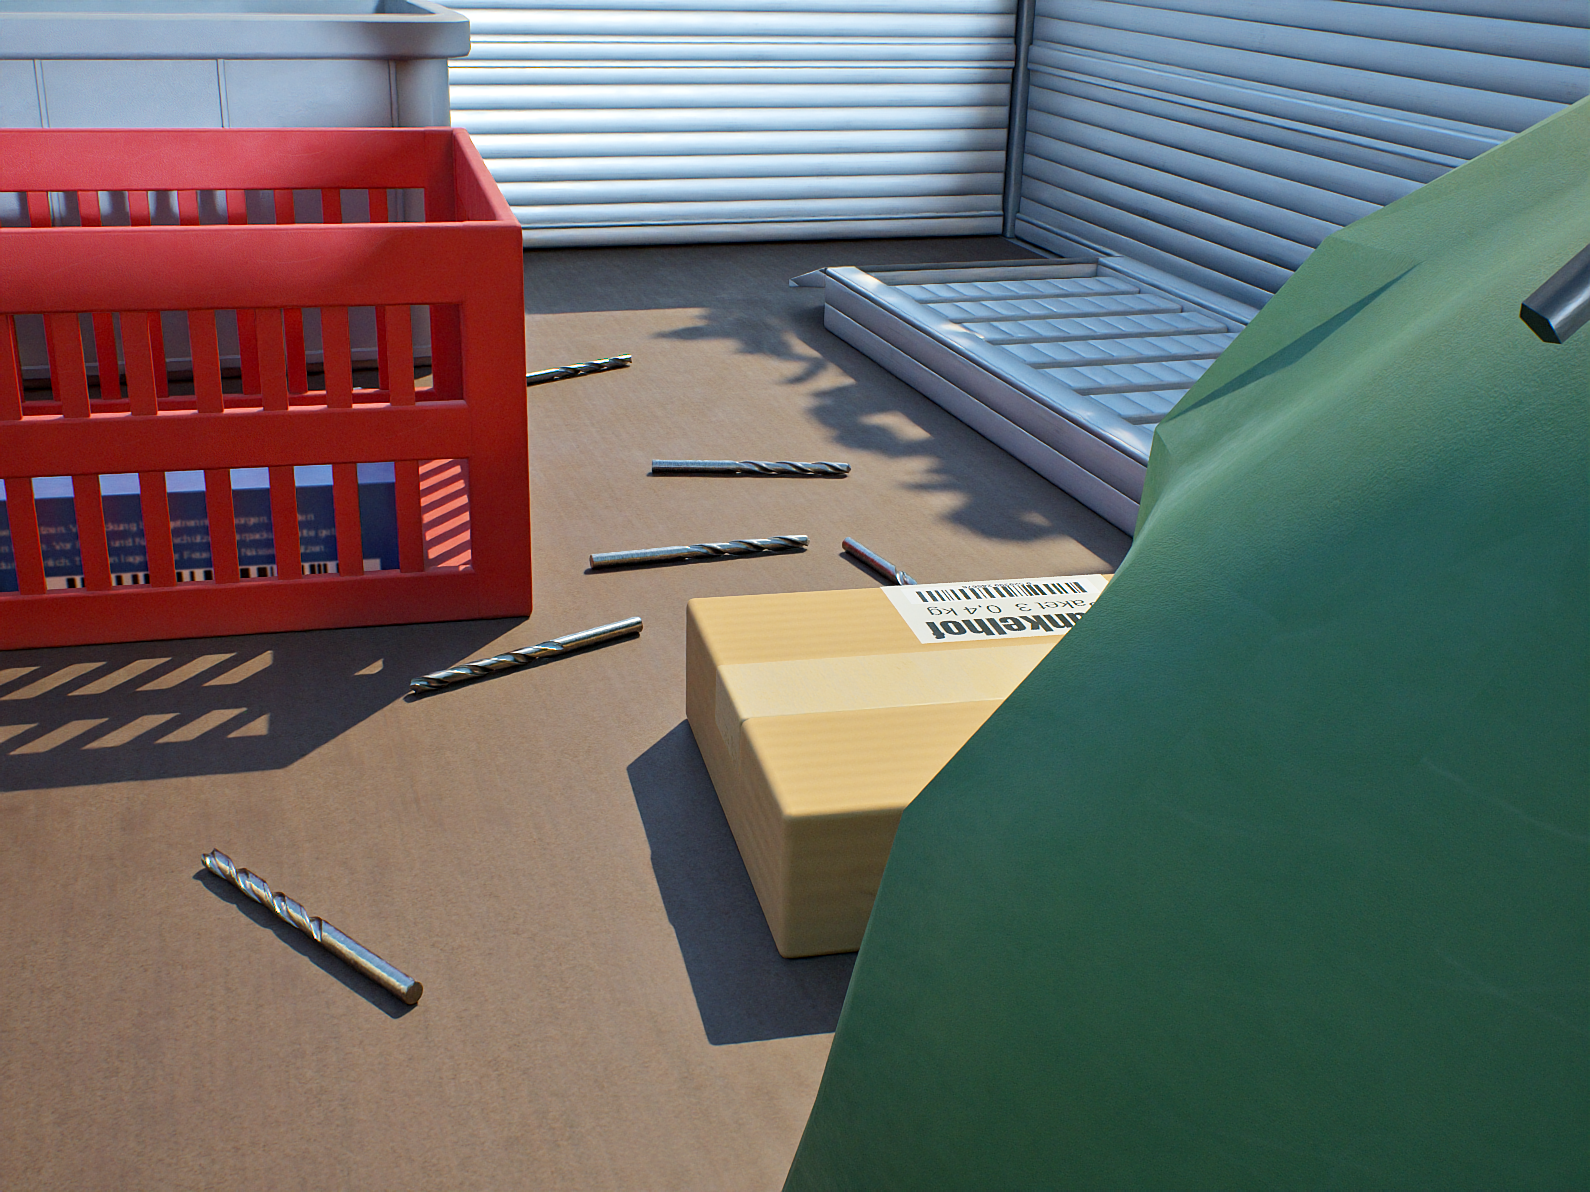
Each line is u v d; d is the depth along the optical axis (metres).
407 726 0.659
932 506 0.915
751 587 0.801
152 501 0.703
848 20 1.527
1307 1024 0.177
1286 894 0.179
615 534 0.861
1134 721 0.194
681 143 1.521
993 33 1.572
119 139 0.918
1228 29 1.273
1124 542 0.872
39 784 0.609
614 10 1.463
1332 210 1.174
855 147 1.571
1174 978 0.186
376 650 0.723
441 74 1.082
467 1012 0.493
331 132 0.942
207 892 0.547
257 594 0.726
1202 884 0.184
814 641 0.619
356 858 0.569
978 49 1.570
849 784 0.520
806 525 0.881
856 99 1.555
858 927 0.522
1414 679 0.175
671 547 0.826
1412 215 0.224
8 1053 0.470
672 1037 0.485
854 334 1.220
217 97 1.041
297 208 1.079
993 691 0.583
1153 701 0.193
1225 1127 0.182
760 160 1.549
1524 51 0.991
